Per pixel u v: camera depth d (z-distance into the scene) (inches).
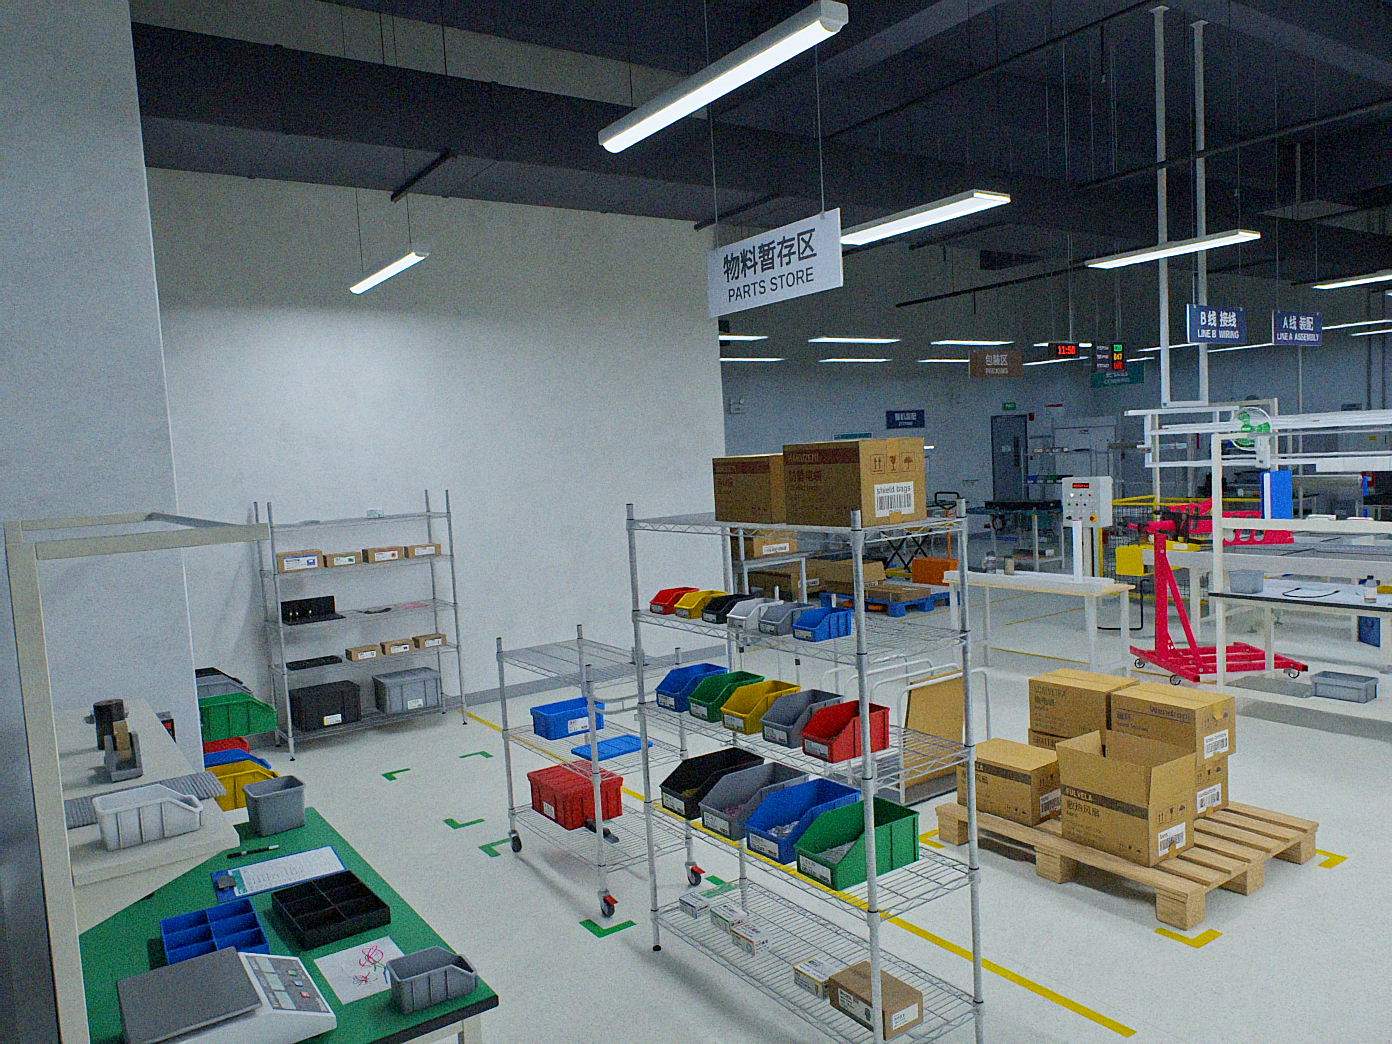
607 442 324.65
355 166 231.89
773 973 138.72
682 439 341.14
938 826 181.30
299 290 269.42
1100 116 432.40
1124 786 153.42
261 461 265.53
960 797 181.51
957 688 206.93
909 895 160.04
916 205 312.09
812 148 287.44
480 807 212.07
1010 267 711.43
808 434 610.30
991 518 532.31
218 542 69.60
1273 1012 123.04
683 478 341.93
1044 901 155.40
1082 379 763.57
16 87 111.91
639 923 155.70
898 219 231.69
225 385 259.94
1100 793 157.40
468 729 274.67
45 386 114.42
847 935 136.17
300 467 271.17
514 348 305.18
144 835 70.08
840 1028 124.82
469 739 264.68
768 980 125.89
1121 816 154.62
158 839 70.68
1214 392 694.96
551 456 313.49
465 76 293.43
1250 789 197.46
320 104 210.85
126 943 93.96
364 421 280.41
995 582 289.31
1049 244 378.40
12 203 112.07
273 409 266.76
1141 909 151.08
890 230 247.74
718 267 181.70
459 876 177.26
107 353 117.76
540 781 180.85
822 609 118.77
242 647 264.49
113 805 71.99
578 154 245.35
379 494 283.50
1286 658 280.45
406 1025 77.51
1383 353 607.09
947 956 140.63
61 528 115.78
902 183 308.31
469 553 299.31
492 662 304.72
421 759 249.12
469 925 158.27
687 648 345.35
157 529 121.36
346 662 264.23
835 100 357.12
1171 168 479.12
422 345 289.00
